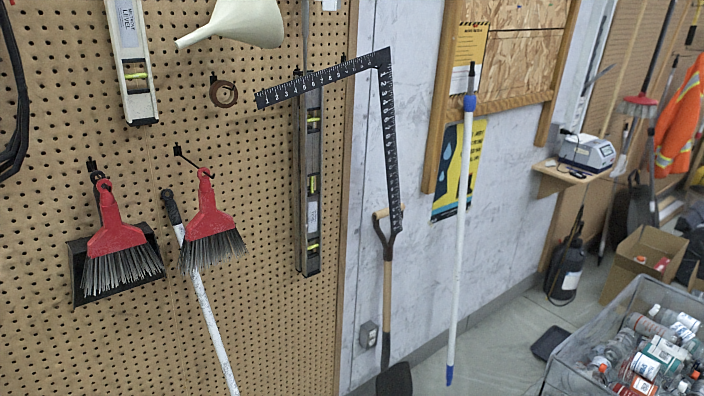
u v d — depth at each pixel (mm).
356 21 1202
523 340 2478
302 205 1238
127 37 831
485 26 1591
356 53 1242
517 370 2279
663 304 2434
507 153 2067
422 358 2288
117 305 1068
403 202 1692
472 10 1516
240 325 1350
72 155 887
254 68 1069
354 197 1506
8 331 932
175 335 1209
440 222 1914
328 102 1251
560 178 2323
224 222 975
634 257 2989
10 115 800
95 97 876
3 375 963
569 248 2696
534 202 2466
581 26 2074
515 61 1800
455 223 1998
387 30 1327
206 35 820
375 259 1711
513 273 2649
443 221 1927
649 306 2583
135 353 1149
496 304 2654
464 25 1516
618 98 2624
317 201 1259
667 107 3160
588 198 2931
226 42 1002
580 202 2861
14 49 710
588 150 2182
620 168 2809
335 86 1246
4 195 839
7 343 965
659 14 2553
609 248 3437
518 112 1994
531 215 2505
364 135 1428
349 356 1846
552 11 1839
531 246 2674
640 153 3298
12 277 899
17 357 963
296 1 1081
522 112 2017
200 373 1318
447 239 2005
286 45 1101
